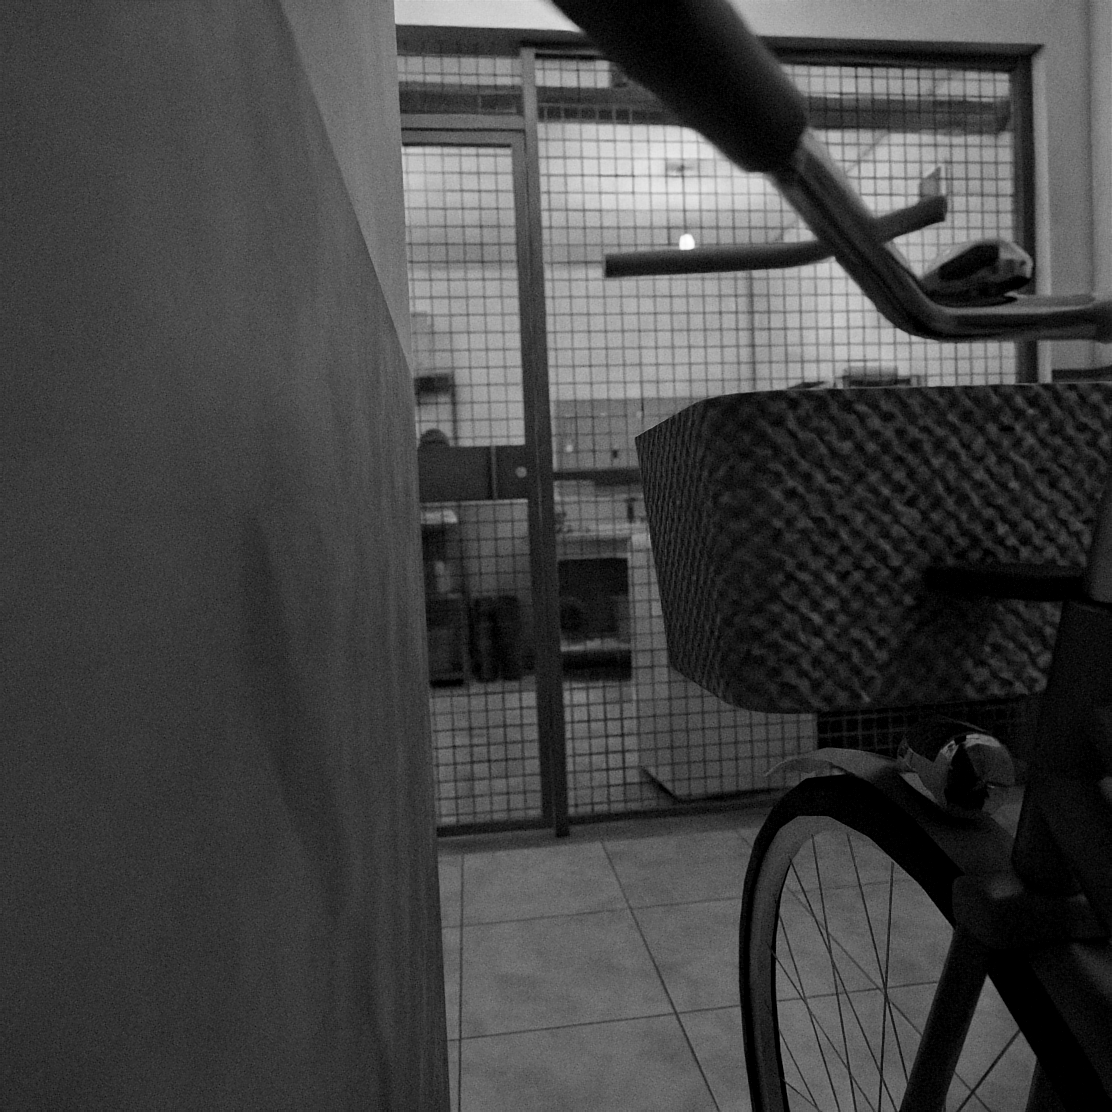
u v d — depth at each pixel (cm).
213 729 16.3
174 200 15.6
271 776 20.7
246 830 18.3
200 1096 14.6
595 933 172.0
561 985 152.9
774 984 93.0
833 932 168.0
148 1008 12.6
